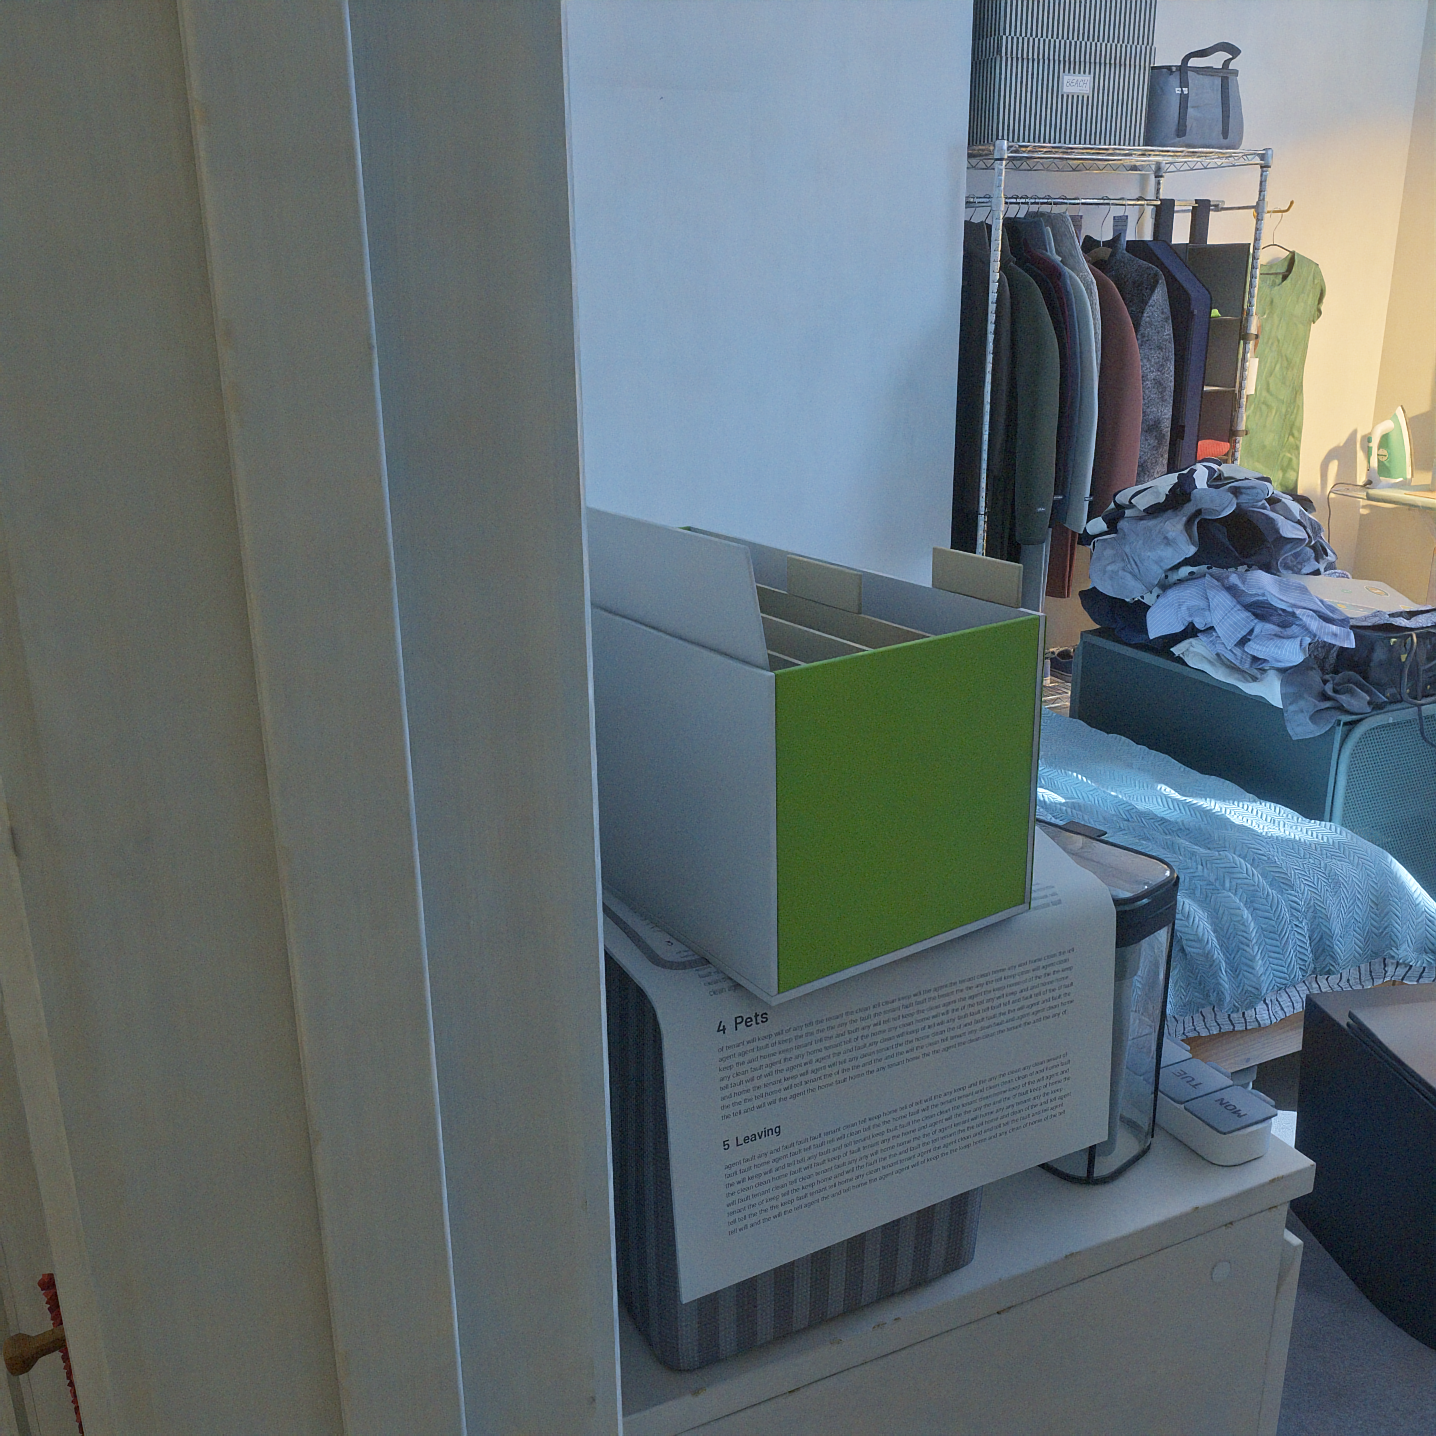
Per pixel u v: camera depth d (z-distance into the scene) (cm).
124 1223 34.0
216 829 32.3
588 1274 40.6
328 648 31.0
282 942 33.7
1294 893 238.8
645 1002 52.8
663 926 54.2
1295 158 440.5
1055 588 396.3
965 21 337.8
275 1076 34.6
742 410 340.8
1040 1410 66.6
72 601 29.6
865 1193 54.8
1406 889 249.5
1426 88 450.8
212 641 31.1
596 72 303.7
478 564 33.2
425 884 34.9
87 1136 33.6
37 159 27.2
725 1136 51.2
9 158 27.0
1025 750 52.7
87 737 30.5
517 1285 39.6
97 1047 32.5
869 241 343.0
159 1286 34.8
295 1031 34.5
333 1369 37.7
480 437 32.4
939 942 52.7
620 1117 56.8
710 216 323.7
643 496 335.8
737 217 326.6
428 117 30.0
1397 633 281.8
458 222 30.9
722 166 321.7
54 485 28.9
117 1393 35.8
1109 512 334.8
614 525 50.5
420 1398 37.7
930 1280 62.8
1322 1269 225.0
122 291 28.4
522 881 36.1
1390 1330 211.9
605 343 321.3
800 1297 58.2
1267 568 314.5
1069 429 362.6
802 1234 53.7
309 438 29.6
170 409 29.4
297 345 29.0
